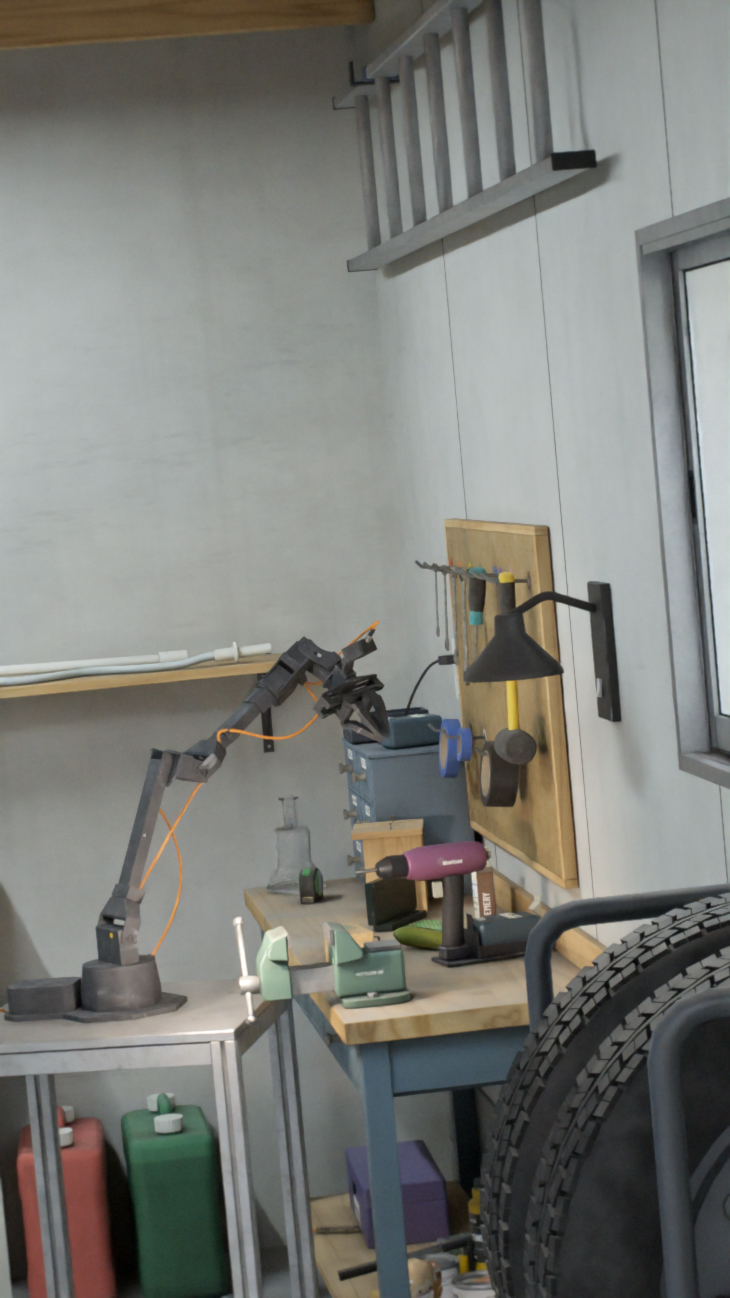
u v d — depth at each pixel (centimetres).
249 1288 499.9
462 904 529.8
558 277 485.1
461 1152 645.2
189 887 679.8
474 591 550.5
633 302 436.0
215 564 676.7
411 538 663.4
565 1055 265.6
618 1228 243.6
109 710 675.3
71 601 672.9
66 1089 678.6
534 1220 252.8
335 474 679.1
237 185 672.8
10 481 669.7
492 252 538.3
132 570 674.3
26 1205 643.2
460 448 590.3
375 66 592.8
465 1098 644.6
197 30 637.8
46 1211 550.6
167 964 680.1
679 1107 235.4
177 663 656.3
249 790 680.4
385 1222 489.9
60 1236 550.5
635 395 440.4
